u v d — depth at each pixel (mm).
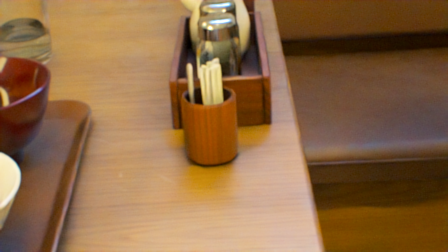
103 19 891
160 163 555
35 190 517
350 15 1438
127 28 854
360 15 1438
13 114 498
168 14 893
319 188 1241
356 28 1450
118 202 508
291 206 490
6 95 584
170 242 461
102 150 580
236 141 548
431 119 1212
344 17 1440
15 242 460
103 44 809
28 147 578
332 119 1233
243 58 715
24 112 506
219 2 631
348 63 1455
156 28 847
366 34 1457
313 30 1453
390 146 1157
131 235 471
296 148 563
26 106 505
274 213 484
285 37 1462
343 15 1439
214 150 536
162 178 535
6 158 453
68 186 496
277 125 601
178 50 648
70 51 795
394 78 1366
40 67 561
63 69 747
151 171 545
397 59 1459
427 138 1164
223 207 494
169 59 754
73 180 504
